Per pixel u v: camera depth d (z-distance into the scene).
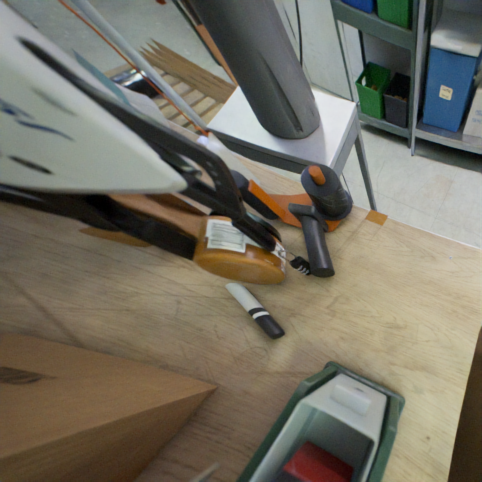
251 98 0.452
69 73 0.106
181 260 0.239
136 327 0.209
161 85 1.291
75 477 0.140
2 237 0.243
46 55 0.107
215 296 0.222
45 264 0.233
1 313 0.215
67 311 0.216
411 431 0.172
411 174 1.597
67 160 0.113
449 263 0.241
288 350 0.199
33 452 0.122
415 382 0.187
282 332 0.197
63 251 0.239
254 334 0.206
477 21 1.191
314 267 0.197
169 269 0.234
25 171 0.116
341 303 0.219
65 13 1.970
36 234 0.245
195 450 0.172
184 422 0.176
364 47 1.581
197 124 1.430
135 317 0.213
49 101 0.102
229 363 0.195
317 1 1.557
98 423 0.134
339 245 0.251
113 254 0.239
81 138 0.108
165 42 1.993
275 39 0.415
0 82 0.097
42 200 0.129
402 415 0.176
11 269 0.230
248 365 0.194
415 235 0.259
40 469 0.127
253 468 0.107
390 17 1.222
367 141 1.738
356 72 1.716
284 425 0.113
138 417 0.147
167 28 2.054
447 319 0.212
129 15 2.053
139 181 0.123
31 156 0.112
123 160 0.115
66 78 0.104
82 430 0.130
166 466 0.169
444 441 0.169
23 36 0.101
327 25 1.613
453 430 0.172
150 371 0.187
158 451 0.171
